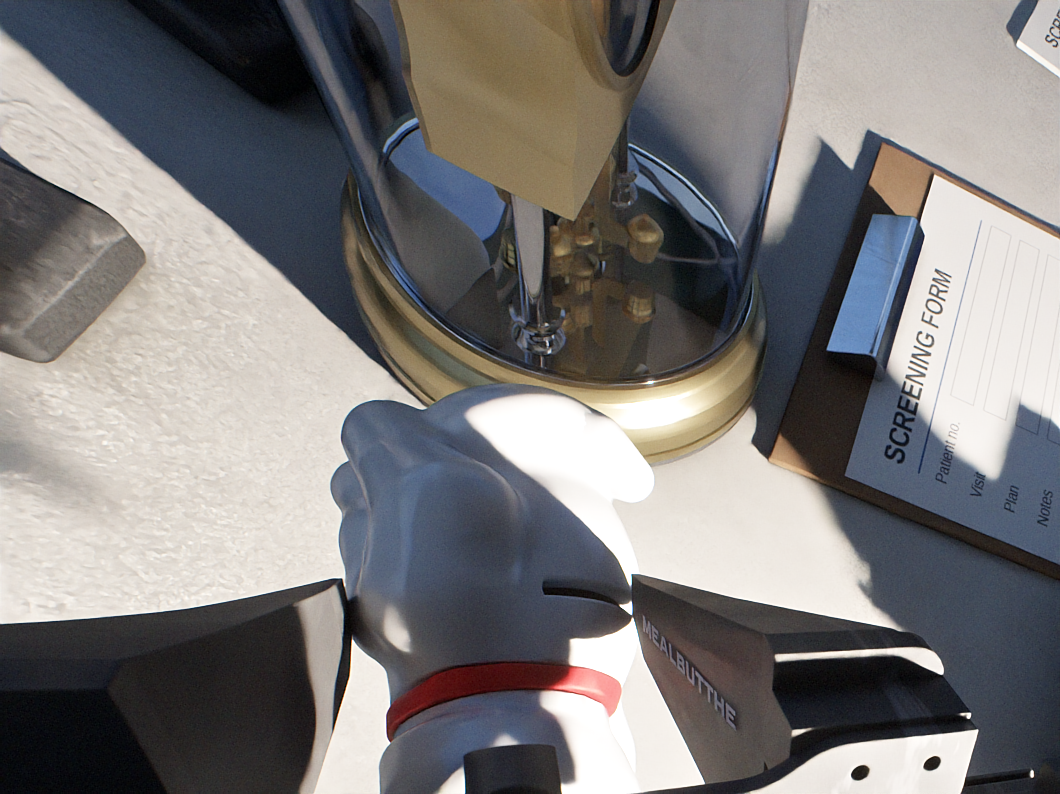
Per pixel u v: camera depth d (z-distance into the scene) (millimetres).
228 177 311
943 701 131
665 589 164
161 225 297
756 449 353
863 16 483
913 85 480
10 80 299
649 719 297
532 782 92
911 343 403
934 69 492
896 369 393
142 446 270
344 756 258
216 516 269
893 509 366
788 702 122
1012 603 375
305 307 303
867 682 131
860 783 125
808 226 410
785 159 420
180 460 271
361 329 308
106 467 265
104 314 281
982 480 389
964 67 504
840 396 376
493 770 92
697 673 153
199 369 284
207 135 314
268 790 123
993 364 418
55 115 300
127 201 297
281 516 275
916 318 410
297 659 134
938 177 454
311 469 284
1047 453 411
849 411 375
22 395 266
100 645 99
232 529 269
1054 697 366
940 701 131
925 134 468
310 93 334
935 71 492
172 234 297
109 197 295
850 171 435
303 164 323
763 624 133
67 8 314
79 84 306
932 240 434
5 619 245
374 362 305
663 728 297
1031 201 482
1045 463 408
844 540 354
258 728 120
